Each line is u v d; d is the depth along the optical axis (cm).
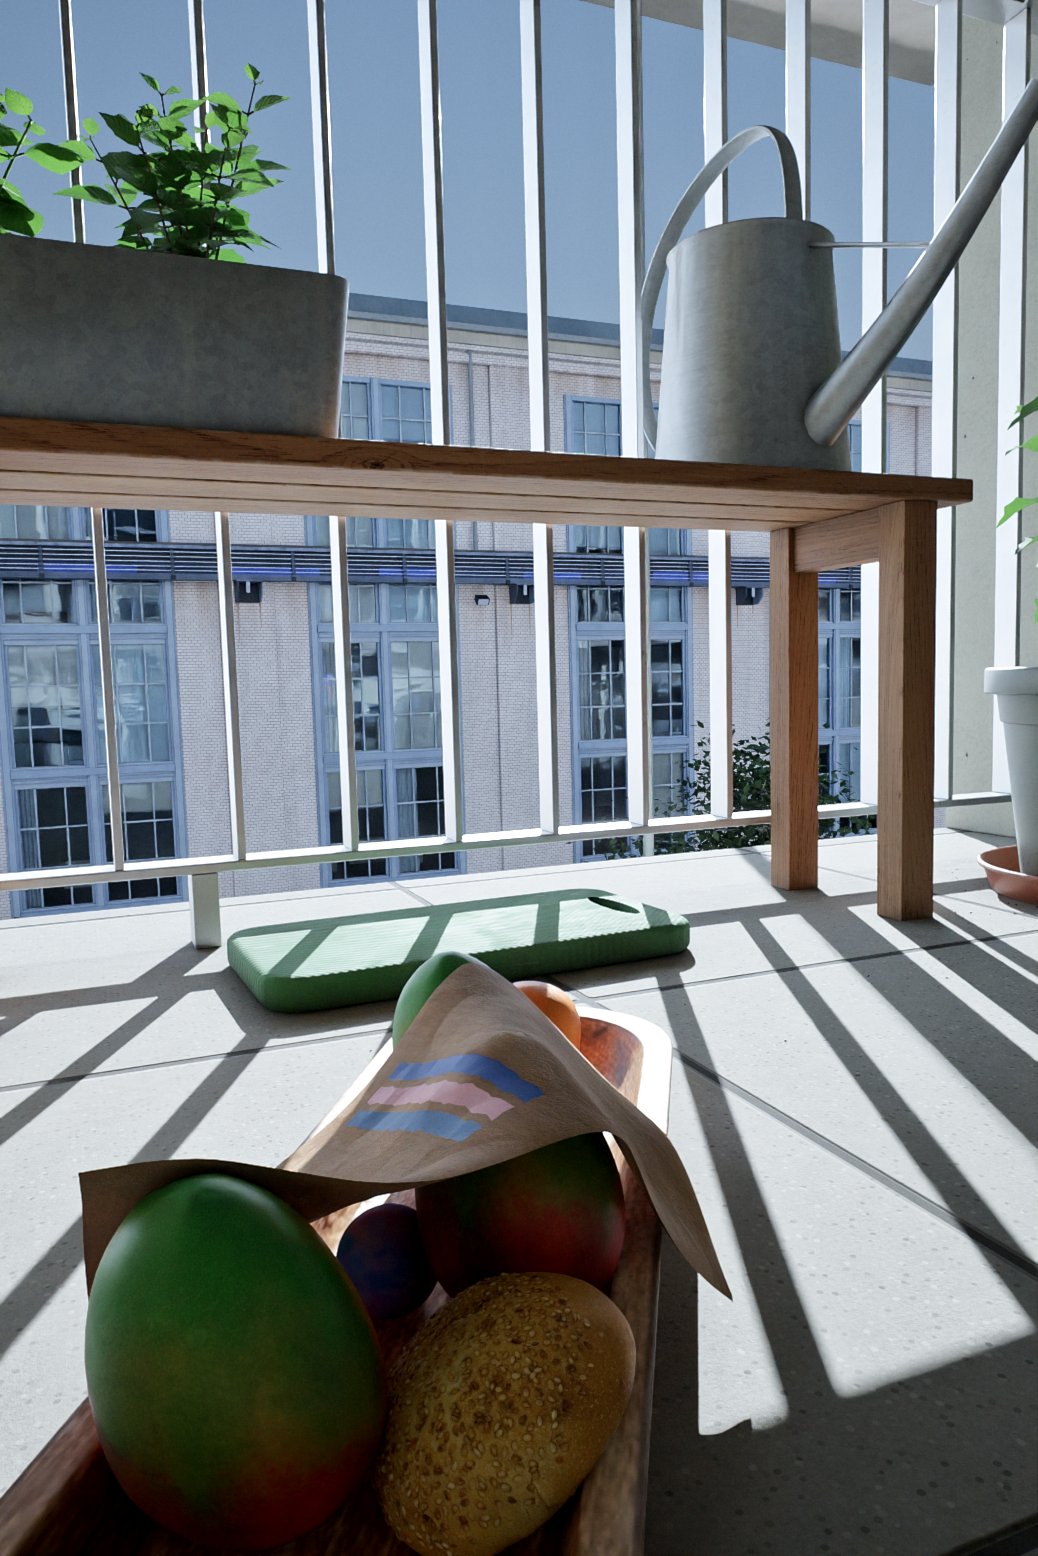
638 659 114.3
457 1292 32.8
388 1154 34.0
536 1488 24.1
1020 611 147.4
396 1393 26.7
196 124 94.8
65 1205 49.4
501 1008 40.9
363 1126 39.0
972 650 155.8
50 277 70.8
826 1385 35.5
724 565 117.2
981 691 154.7
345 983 78.4
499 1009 40.8
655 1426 33.7
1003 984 80.4
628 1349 27.0
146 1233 25.0
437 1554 24.5
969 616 155.9
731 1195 48.7
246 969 83.1
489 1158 29.0
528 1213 31.5
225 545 96.6
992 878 113.3
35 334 71.0
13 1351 38.5
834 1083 61.8
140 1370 23.7
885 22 119.5
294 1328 24.3
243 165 85.6
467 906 100.6
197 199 80.3
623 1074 54.6
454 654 105.8
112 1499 26.0
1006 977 82.3
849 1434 33.1
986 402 150.7
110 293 72.3
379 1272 34.2
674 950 91.0
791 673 115.7
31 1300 41.7
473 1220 32.0
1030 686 105.0
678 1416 34.2
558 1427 24.7
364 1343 25.7
